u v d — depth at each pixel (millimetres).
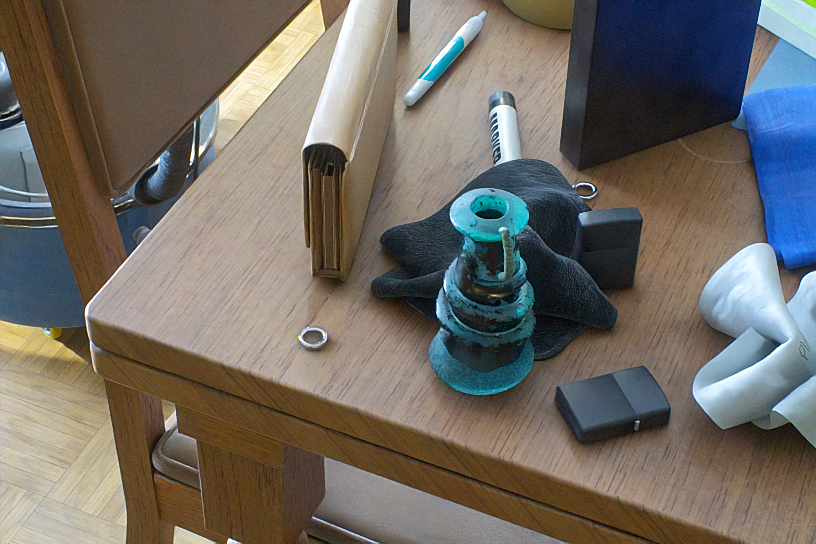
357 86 985
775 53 1202
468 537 1237
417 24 1225
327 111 964
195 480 1285
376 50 1021
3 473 1871
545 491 908
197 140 1675
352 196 973
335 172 963
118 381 1013
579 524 913
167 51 1174
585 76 1049
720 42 1085
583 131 1075
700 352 972
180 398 997
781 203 1059
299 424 964
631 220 974
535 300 962
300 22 2563
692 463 907
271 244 1038
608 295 1008
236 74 1276
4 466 1878
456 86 1168
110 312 989
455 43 1186
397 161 1103
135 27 1135
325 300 1000
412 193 1078
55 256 1852
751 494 892
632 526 895
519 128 1132
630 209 981
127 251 1878
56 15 1067
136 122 1160
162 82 1176
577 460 908
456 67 1185
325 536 1250
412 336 978
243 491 1111
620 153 1106
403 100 1143
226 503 1129
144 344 978
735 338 982
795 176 1084
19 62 1084
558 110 1148
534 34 1218
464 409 935
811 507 886
